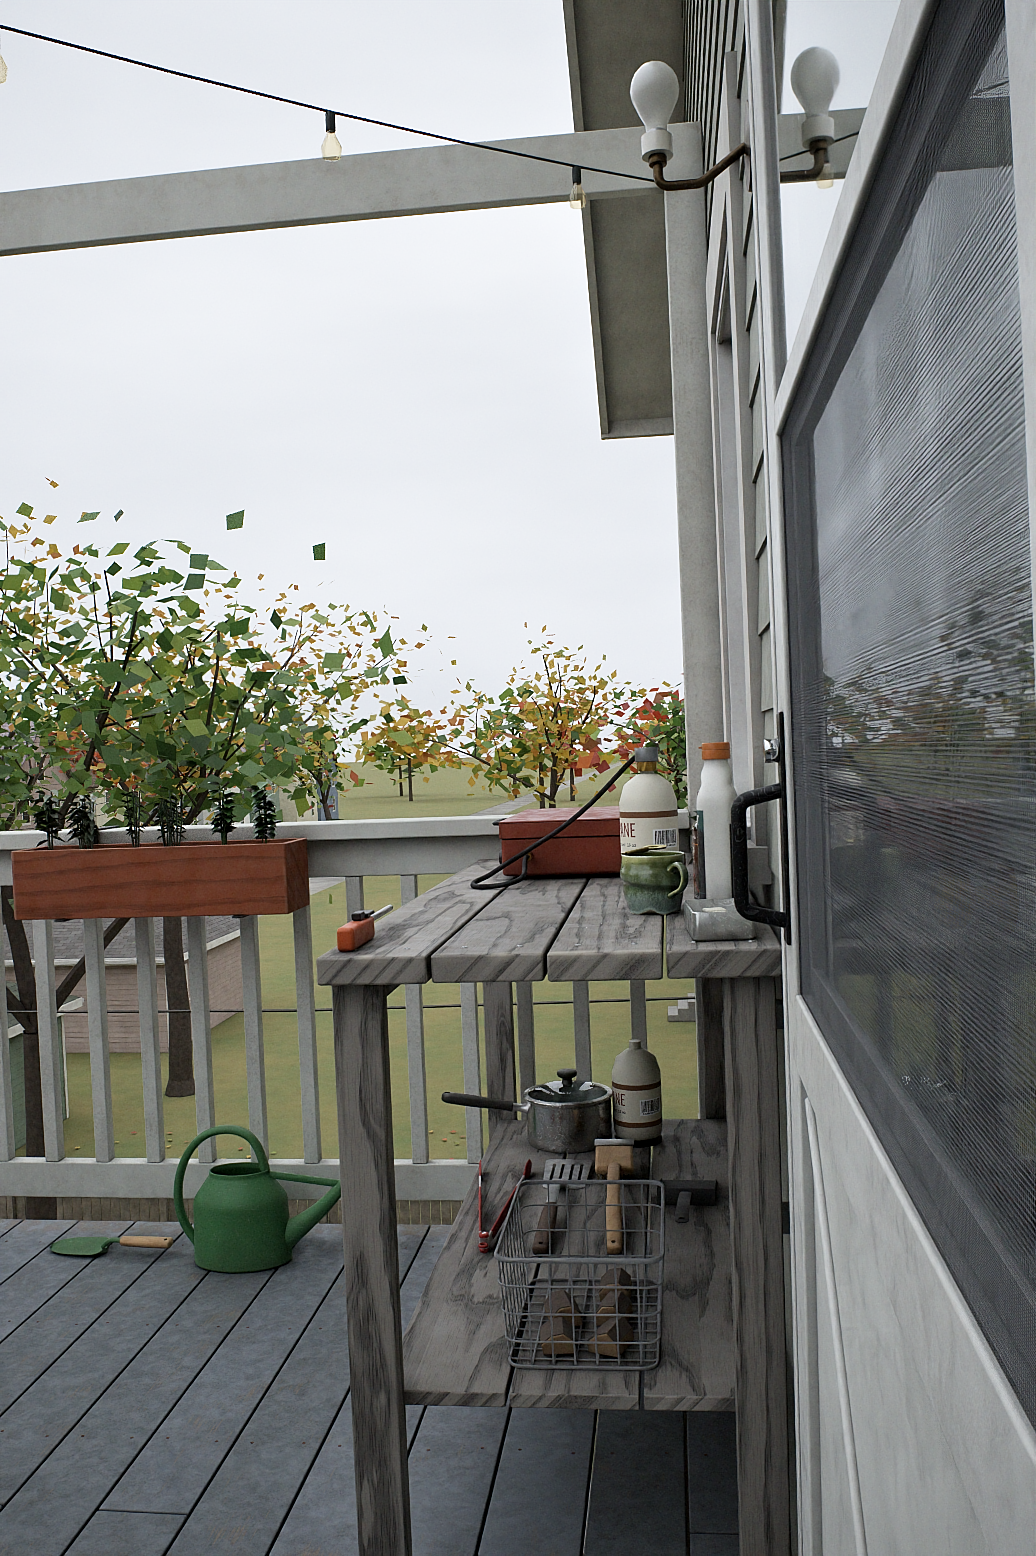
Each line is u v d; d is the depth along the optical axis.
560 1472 1.895
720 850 1.657
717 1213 2.132
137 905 2.707
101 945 2.972
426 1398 1.568
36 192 2.923
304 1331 2.421
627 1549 1.701
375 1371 1.532
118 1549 1.737
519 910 1.864
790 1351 1.609
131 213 2.898
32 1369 2.281
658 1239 2.029
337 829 2.833
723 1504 1.795
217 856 2.684
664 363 4.802
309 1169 2.903
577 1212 2.164
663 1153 2.462
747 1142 1.473
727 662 2.488
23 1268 2.754
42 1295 2.608
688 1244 2.003
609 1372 1.597
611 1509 1.795
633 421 5.051
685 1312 1.760
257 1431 2.045
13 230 2.932
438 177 2.813
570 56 3.757
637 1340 1.675
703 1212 2.139
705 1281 1.861
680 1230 2.064
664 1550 1.695
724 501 2.459
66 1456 1.983
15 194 2.929
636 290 4.522
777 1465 1.478
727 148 1.748
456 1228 2.112
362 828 2.827
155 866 2.701
